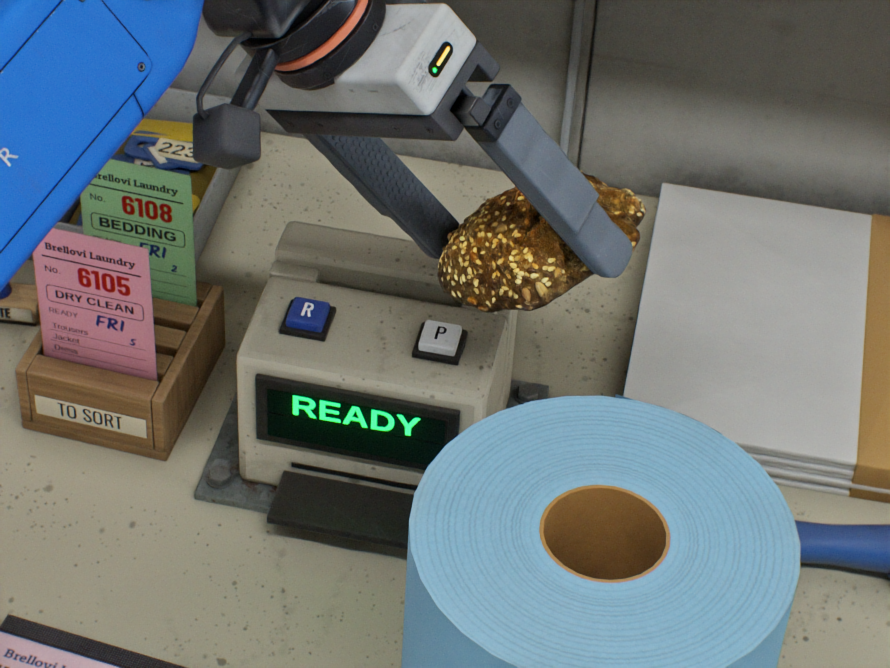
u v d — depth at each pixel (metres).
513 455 1.050
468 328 1.244
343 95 1.003
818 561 1.255
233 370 1.374
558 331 1.416
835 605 1.247
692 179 1.516
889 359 1.364
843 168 1.481
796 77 1.440
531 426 1.065
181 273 1.329
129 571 1.243
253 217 1.492
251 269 1.450
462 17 1.466
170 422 1.300
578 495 1.036
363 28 0.985
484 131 0.983
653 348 1.364
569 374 1.385
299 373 1.218
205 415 1.342
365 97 0.993
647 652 0.960
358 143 1.107
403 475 1.255
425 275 1.266
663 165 1.513
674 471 1.046
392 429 1.224
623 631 0.969
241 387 1.236
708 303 1.399
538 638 0.963
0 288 0.875
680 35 1.438
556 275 1.072
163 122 1.544
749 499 1.034
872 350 1.370
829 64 1.427
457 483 1.034
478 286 1.099
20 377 1.295
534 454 1.051
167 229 1.307
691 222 1.462
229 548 1.260
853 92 1.438
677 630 0.970
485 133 0.984
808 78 1.438
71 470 1.302
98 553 1.252
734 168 1.502
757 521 1.023
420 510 1.019
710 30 1.430
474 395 1.204
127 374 1.296
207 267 1.450
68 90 0.882
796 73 1.438
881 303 1.405
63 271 1.252
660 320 1.384
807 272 1.427
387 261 1.271
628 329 1.421
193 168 1.498
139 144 1.523
